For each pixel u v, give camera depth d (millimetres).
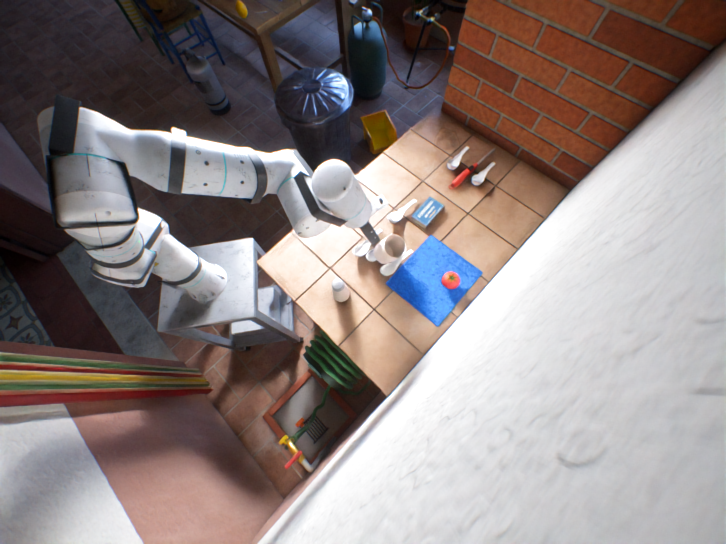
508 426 132
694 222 132
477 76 1035
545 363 150
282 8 1792
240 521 1179
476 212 1067
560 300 208
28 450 770
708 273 98
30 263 2139
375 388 1722
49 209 2041
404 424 342
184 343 1875
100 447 942
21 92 2792
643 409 78
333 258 1034
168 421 1303
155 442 1145
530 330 213
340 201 640
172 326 1101
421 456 202
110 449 965
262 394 1744
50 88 2790
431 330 930
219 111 2500
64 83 2804
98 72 2833
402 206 1092
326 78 1786
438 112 1241
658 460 65
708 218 125
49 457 797
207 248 1208
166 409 1357
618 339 112
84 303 2007
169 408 1381
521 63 905
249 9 1808
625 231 204
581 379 113
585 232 312
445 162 1150
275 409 1687
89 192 423
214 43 2593
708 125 232
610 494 68
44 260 2121
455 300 955
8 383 789
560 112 922
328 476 596
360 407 1691
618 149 745
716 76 368
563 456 90
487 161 1142
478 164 1120
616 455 75
